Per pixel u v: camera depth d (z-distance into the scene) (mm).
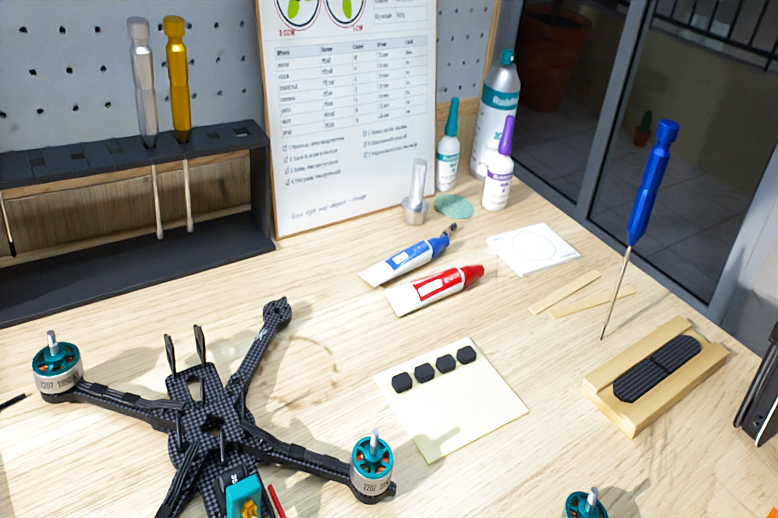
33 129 484
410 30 614
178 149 488
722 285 2074
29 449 376
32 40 460
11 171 429
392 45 605
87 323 462
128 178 544
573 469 420
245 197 622
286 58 540
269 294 516
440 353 486
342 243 591
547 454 426
